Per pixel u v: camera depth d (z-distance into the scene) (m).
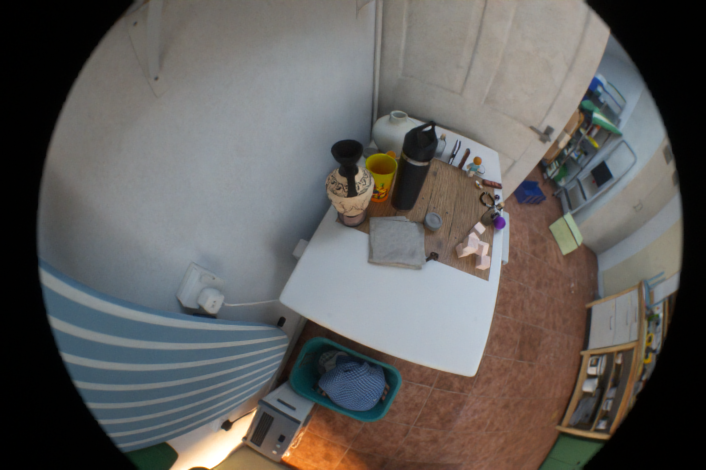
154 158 0.153
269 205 0.480
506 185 0.910
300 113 0.433
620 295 0.537
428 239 0.507
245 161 0.342
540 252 1.354
